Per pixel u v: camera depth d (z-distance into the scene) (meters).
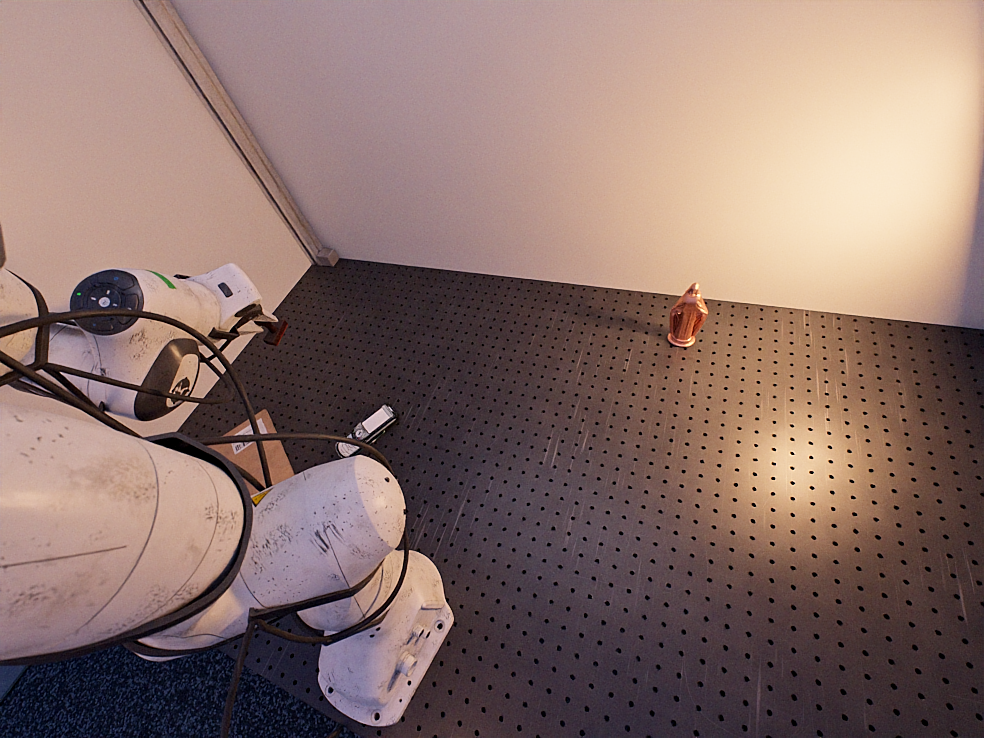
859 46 0.496
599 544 0.655
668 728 0.511
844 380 0.715
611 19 0.557
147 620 0.227
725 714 0.508
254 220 1.032
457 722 0.555
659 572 0.607
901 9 0.461
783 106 0.567
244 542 0.271
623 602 0.595
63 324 0.477
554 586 0.624
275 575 0.338
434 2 0.613
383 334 1.000
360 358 0.970
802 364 0.746
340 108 0.813
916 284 0.696
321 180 0.988
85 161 0.722
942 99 0.507
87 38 0.696
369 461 0.394
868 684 0.499
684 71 0.575
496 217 0.893
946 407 0.658
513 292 0.994
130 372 0.461
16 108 0.638
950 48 0.472
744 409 0.720
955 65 0.481
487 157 0.786
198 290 0.545
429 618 0.606
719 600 0.574
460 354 0.917
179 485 0.235
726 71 0.559
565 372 0.836
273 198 1.052
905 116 0.532
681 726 0.510
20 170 0.654
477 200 0.875
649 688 0.536
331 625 0.445
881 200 0.616
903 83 0.508
